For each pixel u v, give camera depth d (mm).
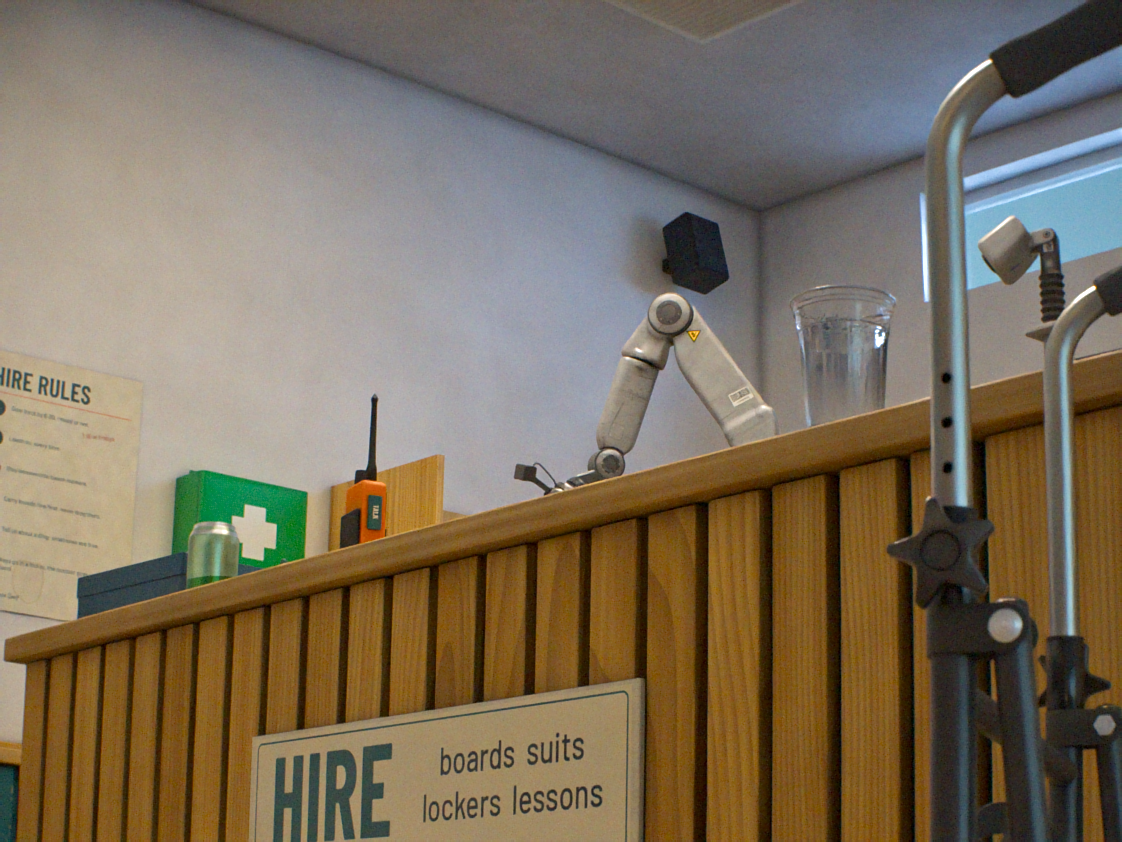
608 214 5927
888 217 5973
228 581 2422
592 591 1978
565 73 5428
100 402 4705
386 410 5283
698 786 1845
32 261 4629
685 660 1871
